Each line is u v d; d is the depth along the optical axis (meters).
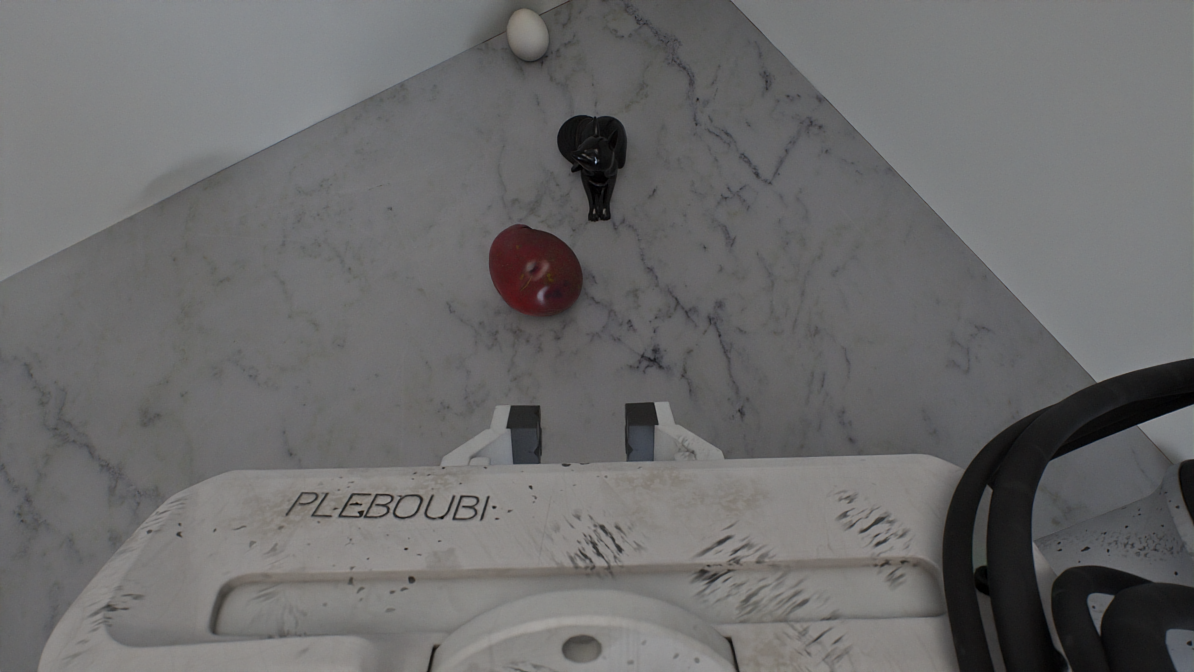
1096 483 0.533
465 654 0.103
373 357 0.567
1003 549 0.114
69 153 0.531
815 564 0.132
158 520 0.139
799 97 0.673
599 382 0.561
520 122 0.658
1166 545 0.172
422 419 0.548
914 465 0.160
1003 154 0.525
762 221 0.619
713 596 0.126
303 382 0.558
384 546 0.136
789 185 0.634
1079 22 0.422
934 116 0.565
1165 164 0.423
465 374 0.562
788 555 0.132
